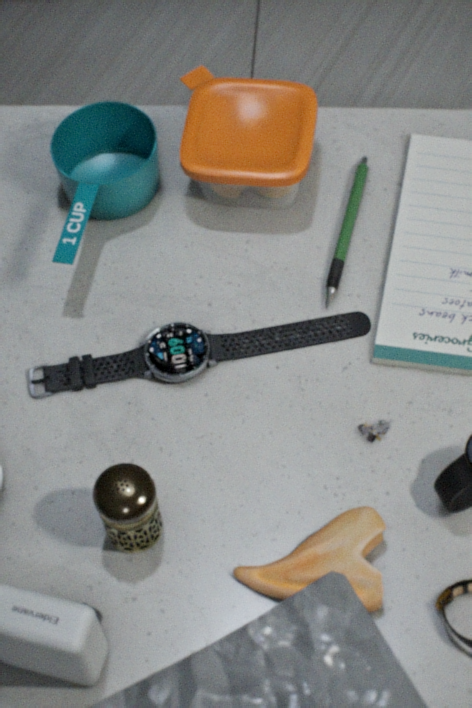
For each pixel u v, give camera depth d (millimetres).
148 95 2458
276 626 974
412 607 980
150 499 972
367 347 1090
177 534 1022
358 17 2517
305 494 1031
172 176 1188
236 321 1111
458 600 980
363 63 2459
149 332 1111
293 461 1045
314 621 969
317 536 996
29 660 951
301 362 1087
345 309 1109
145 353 1088
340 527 995
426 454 1040
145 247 1153
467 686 948
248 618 986
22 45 2544
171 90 2460
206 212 1166
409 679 952
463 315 1088
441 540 1004
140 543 1004
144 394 1084
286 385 1078
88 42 2534
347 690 948
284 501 1029
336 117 1208
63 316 1125
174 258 1145
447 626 971
